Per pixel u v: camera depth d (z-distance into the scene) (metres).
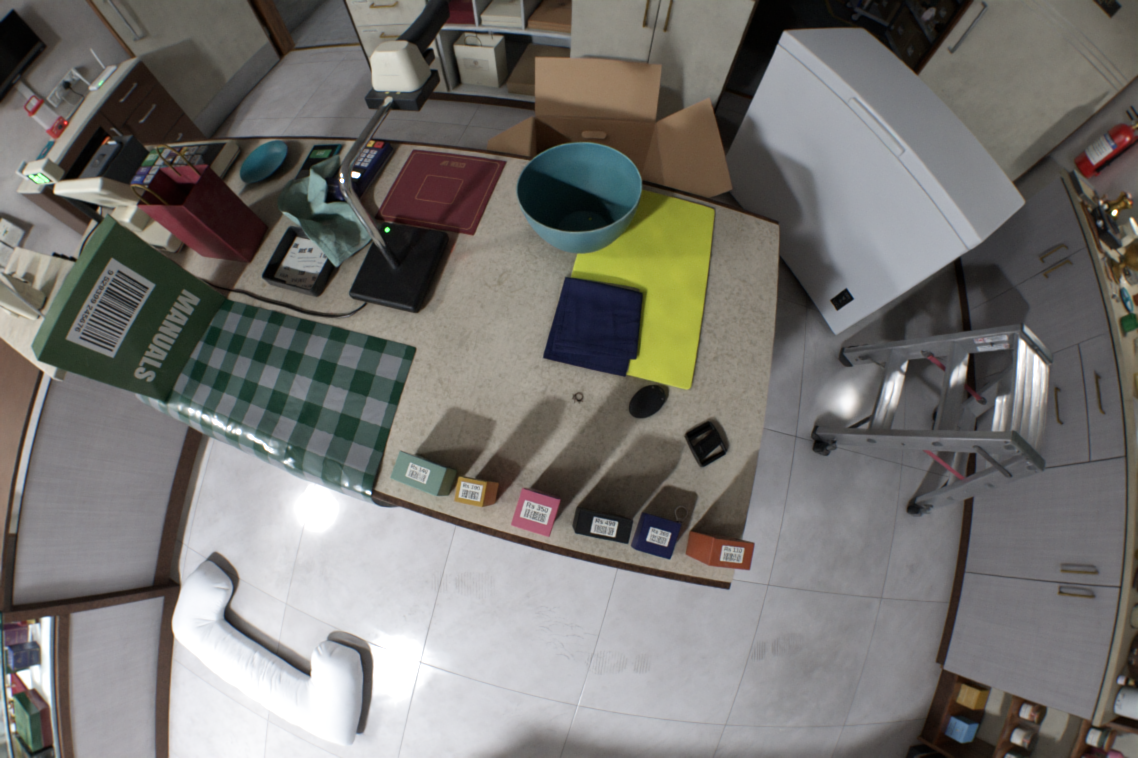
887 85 0.963
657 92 1.252
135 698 0.947
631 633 1.335
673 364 0.617
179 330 0.565
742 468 0.583
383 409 0.596
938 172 0.863
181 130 1.553
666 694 1.272
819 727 1.209
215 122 1.915
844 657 1.288
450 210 0.684
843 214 1.255
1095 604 0.605
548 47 1.845
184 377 0.601
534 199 0.625
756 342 0.633
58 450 0.745
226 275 0.656
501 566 1.391
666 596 1.370
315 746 1.161
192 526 1.372
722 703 1.257
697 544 0.515
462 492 0.475
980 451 0.871
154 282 0.478
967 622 1.136
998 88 1.136
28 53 0.617
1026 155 1.341
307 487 1.440
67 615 0.711
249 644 1.196
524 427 0.594
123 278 0.420
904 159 0.915
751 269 0.667
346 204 0.652
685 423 0.599
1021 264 1.232
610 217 0.659
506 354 0.621
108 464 0.952
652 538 0.525
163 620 1.177
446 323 0.633
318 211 0.638
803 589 1.369
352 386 0.604
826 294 1.539
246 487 1.429
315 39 2.202
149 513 1.153
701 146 1.177
